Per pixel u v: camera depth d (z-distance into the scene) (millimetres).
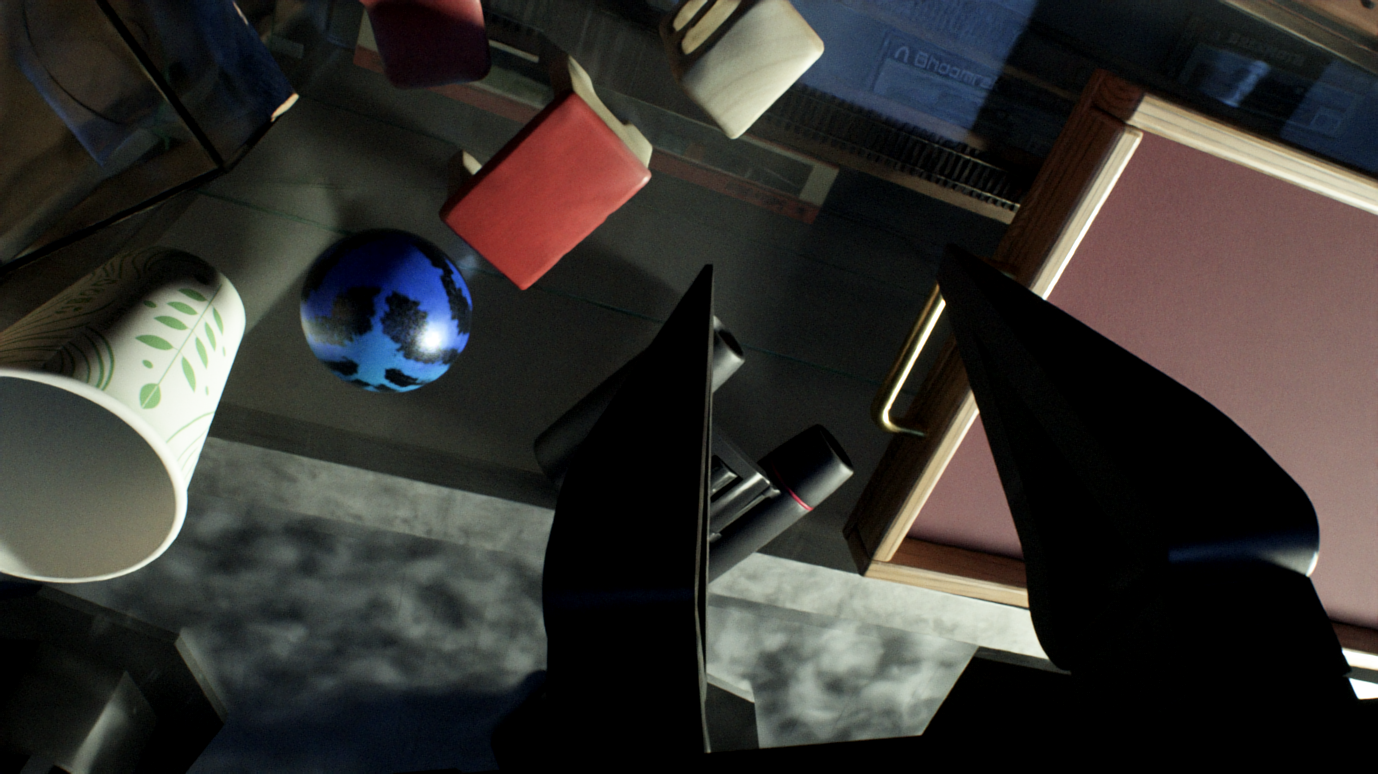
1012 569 462
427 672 648
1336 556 499
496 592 613
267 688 639
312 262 559
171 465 265
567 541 115
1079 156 339
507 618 627
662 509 119
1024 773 106
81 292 296
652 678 113
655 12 518
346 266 307
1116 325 397
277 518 558
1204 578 114
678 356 147
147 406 266
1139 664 123
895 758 110
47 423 315
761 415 609
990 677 2070
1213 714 108
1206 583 115
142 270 318
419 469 430
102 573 284
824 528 526
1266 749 106
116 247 495
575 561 113
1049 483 153
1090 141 335
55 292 439
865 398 692
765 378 657
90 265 467
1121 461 121
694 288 164
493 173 292
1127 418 127
